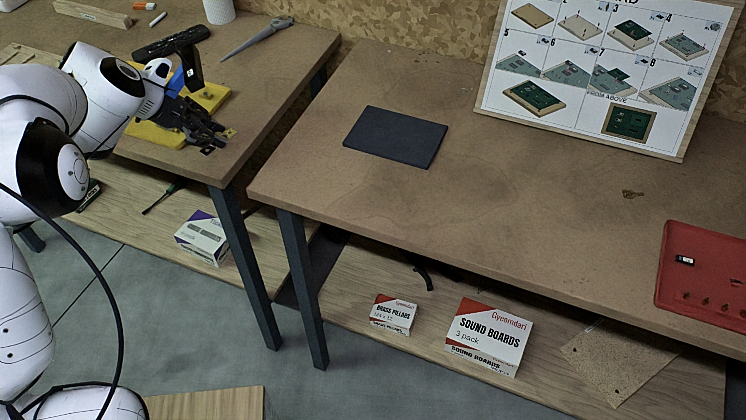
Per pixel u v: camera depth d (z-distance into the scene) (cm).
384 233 110.8
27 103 69.6
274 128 199.1
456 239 109.3
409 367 188.0
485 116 131.6
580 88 122.4
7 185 62.9
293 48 151.4
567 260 105.4
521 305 168.9
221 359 192.0
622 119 121.2
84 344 197.2
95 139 101.0
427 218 112.8
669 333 97.2
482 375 155.4
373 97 137.3
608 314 100.2
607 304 99.2
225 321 201.2
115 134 103.3
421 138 125.9
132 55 147.9
